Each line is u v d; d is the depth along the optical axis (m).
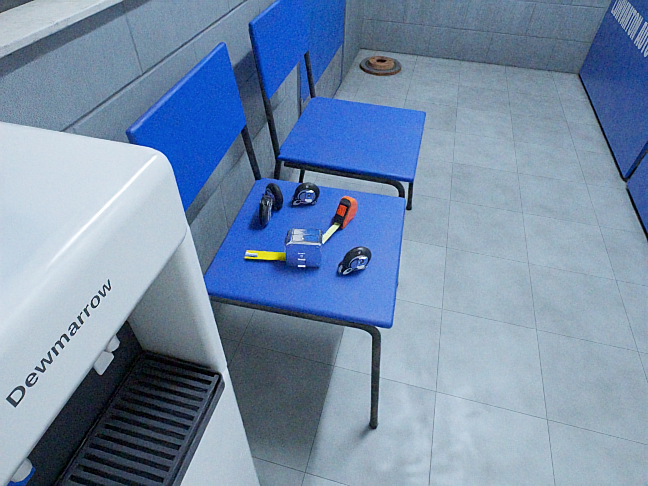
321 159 1.248
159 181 0.322
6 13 0.600
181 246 0.384
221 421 0.575
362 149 1.292
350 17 2.565
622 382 1.248
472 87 2.679
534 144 2.200
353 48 2.857
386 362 1.279
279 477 1.047
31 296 0.231
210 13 1.002
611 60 2.356
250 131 1.382
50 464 0.420
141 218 0.307
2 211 0.268
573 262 1.595
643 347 1.335
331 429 1.133
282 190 1.138
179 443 0.456
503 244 1.658
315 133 1.354
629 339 1.355
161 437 0.461
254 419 1.148
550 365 1.283
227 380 0.566
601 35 2.571
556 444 1.117
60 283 0.246
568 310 1.433
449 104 2.505
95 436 0.461
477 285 1.505
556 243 1.668
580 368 1.278
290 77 1.675
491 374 1.258
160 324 0.486
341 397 1.198
